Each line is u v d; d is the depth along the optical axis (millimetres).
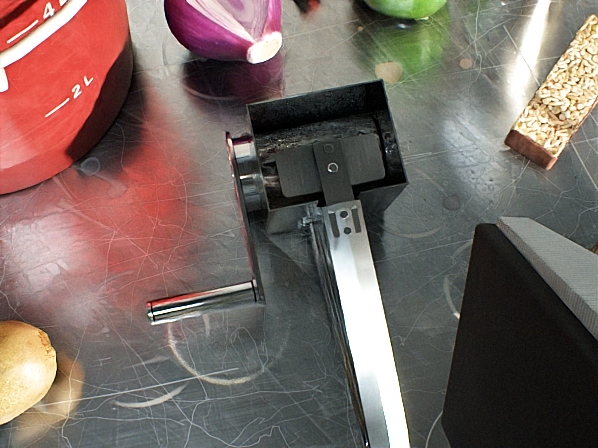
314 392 405
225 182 455
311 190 380
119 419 399
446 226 444
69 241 440
